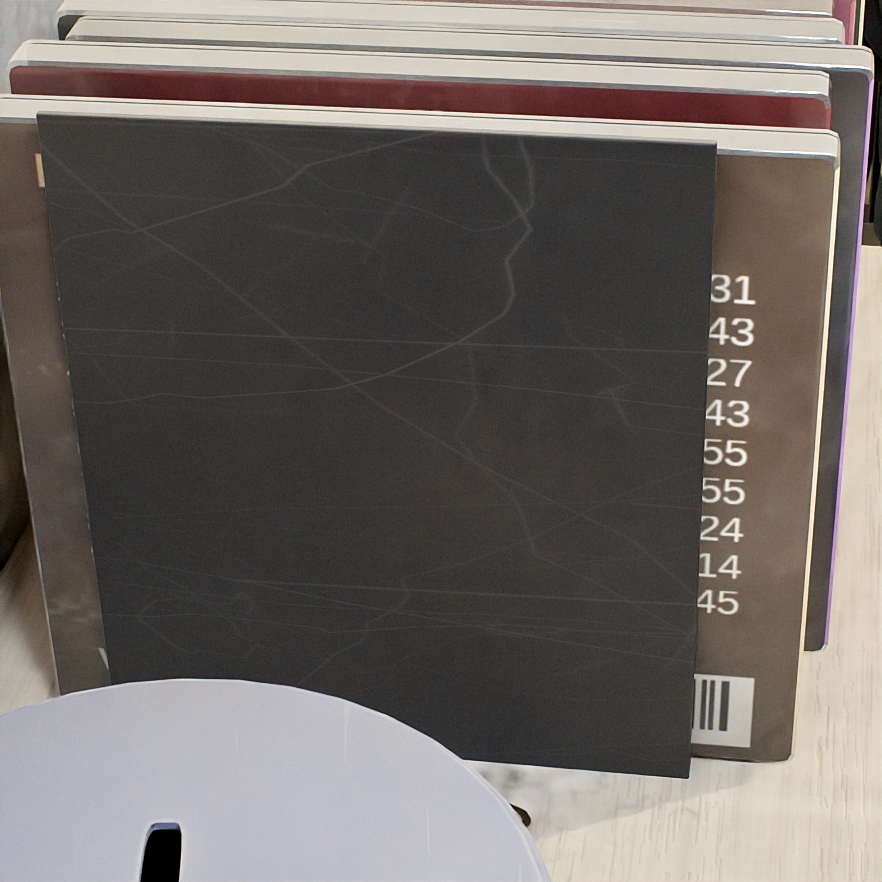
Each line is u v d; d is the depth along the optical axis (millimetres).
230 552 421
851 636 467
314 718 276
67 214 387
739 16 412
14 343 409
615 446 395
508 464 401
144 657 438
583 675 424
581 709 428
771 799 428
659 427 392
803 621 415
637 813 426
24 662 468
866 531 497
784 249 375
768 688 424
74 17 422
